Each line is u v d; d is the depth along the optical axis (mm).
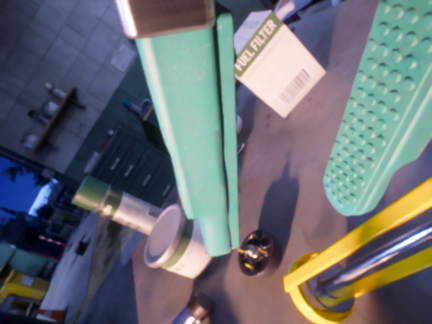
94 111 2625
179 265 350
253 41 348
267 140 426
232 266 339
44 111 2338
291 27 583
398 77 58
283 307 251
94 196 483
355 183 83
